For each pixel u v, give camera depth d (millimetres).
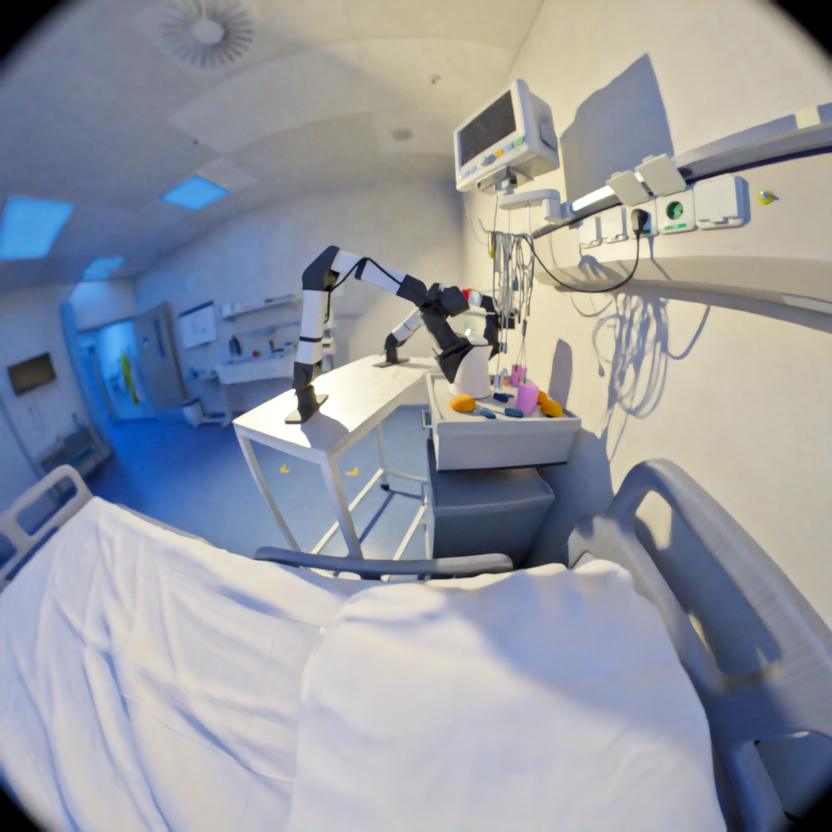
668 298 278
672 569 254
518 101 204
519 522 790
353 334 2612
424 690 104
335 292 2372
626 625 110
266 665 221
